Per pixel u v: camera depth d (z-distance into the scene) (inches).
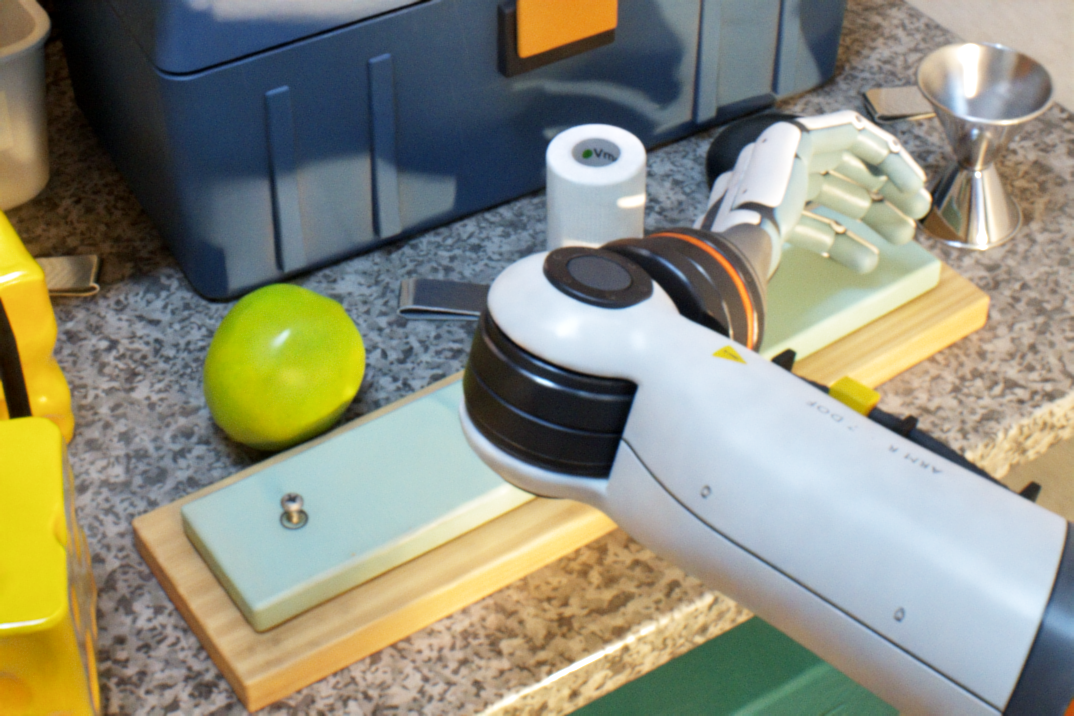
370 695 27.53
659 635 28.40
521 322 23.68
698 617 28.69
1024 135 37.64
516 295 23.99
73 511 27.76
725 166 36.46
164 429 32.63
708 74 37.40
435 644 28.26
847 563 20.86
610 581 29.02
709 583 22.50
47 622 24.23
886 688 20.75
